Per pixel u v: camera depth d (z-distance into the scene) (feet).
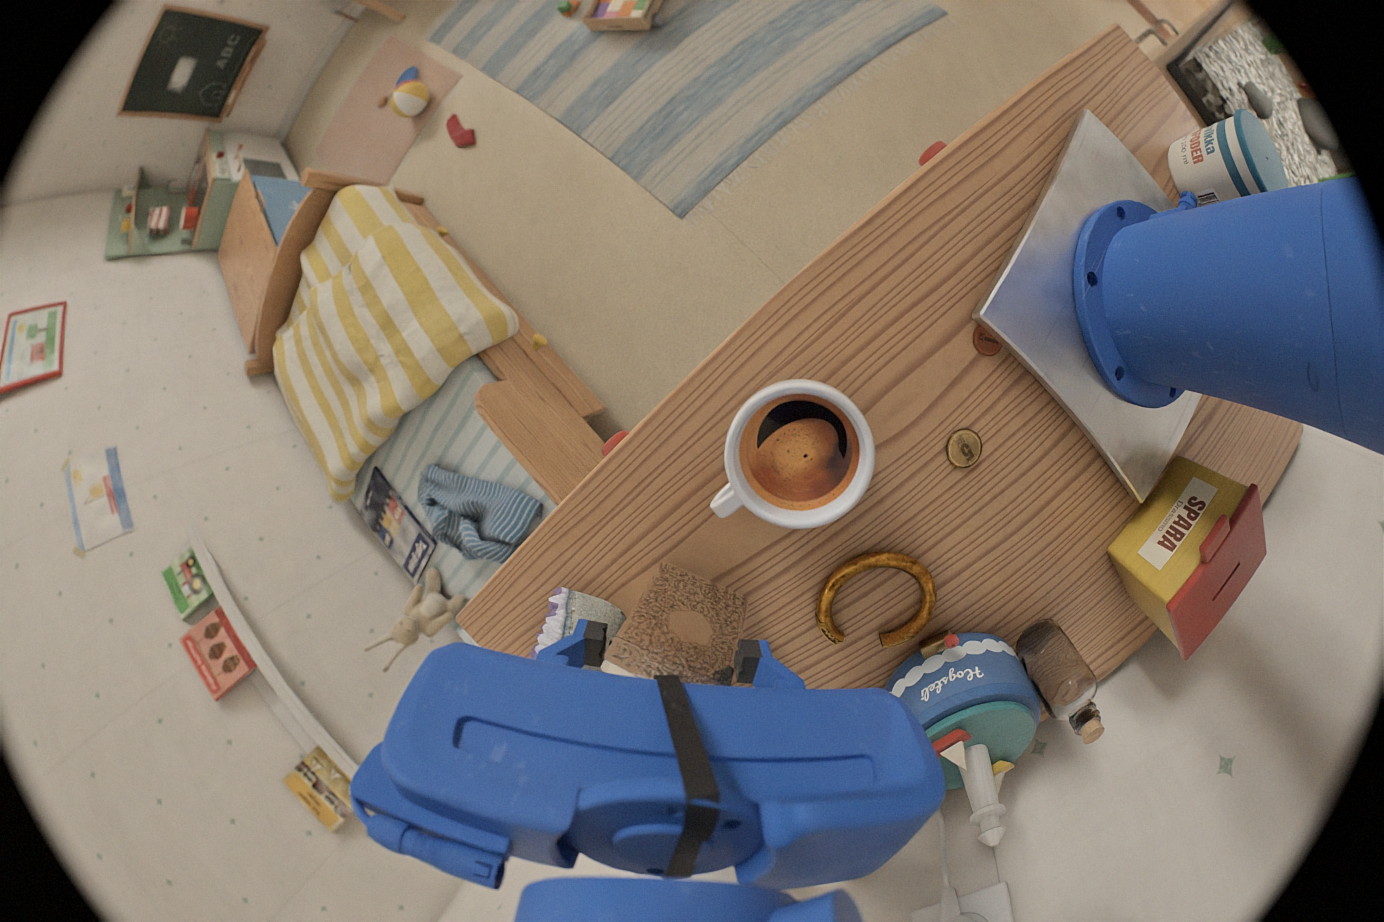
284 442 3.130
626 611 0.963
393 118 3.180
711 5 2.186
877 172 2.465
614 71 2.615
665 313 3.232
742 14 2.175
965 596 0.741
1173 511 0.460
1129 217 0.366
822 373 0.701
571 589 0.988
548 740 0.373
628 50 2.513
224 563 2.037
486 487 2.738
